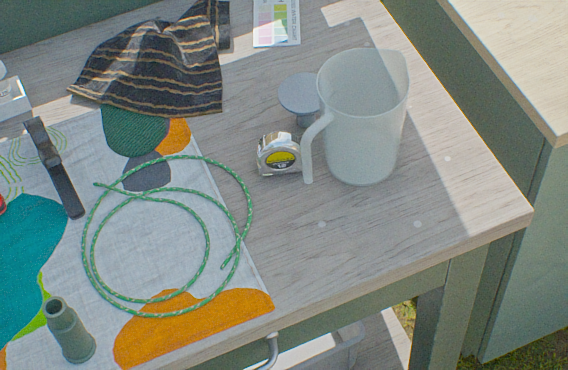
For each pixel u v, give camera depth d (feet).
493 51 4.013
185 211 3.590
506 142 4.258
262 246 3.473
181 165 3.731
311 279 3.372
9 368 3.226
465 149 3.694
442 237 3.447
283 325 3.360
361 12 4.214
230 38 4.164
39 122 3.613
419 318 4.578
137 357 3.220
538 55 3.982
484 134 4.465
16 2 3.995
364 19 4.184
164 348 3.235
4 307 3.377
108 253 3.493
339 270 3.388
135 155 3.764
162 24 4.152
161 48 3.911
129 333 3.280
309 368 5.124
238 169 3.704
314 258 3.426
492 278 5.094
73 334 3.053
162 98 3.883
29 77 4.092
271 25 4.186
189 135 3.825
